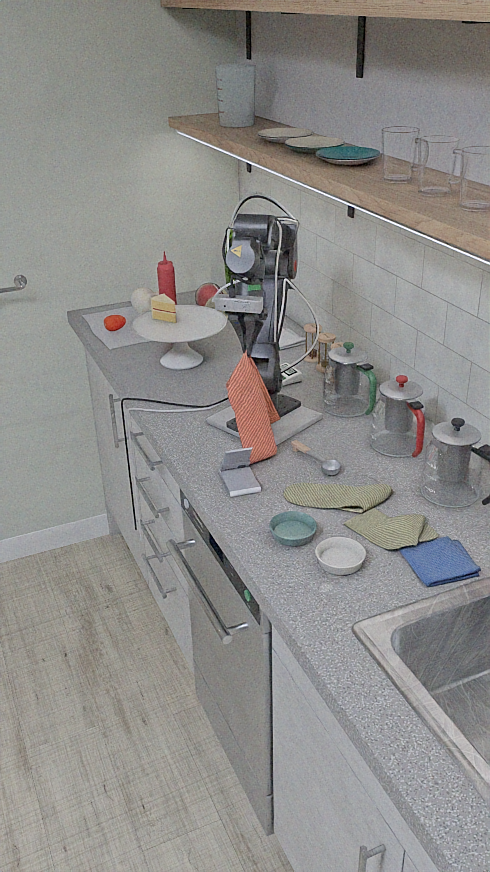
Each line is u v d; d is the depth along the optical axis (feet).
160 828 6.460
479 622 4.481
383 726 3.663
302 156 5.967
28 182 7.709
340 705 3.776
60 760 7.048
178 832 6.427
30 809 6.634
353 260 6.705
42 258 8.092
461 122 5.134
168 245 8.577
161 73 7.755
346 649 4.089
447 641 4.432
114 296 8.588
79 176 7.877
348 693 3.836
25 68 7.256
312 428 6.114
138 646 8.242
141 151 8.013
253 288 5.197
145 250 8.497
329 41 6.357
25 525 9.422
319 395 6.598
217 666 6.156
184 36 7.687
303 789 5.004
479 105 4.947
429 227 4.383
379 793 3.908
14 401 8.664
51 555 9.591
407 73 5.533
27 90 7.344
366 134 6.165
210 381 6.872
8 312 8.199
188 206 8.471
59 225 8.013
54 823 6.518
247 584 4.699
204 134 7.115
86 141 7.756
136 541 8.373
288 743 5.080
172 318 7.096
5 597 8.947
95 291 8.476
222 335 7.763
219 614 5.762
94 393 8.732
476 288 5.314
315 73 6.662
